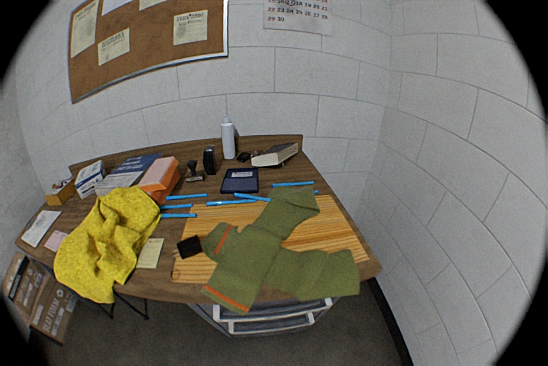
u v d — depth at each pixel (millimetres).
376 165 877
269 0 411
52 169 582
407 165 639
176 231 364
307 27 494
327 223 392
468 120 280
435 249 464
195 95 614
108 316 571
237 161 667
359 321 720
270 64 584
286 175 582
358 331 669
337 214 417
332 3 420
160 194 452
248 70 589
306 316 461
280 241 327
